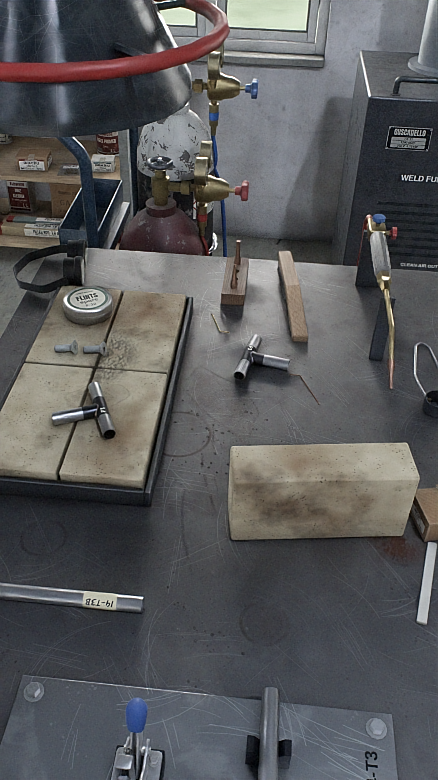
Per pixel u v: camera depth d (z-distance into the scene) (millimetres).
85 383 1121
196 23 2866
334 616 863
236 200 3265
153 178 1647
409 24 2742
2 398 1107
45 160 2778
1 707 769
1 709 767
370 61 2417
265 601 876
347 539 952
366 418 1135
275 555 929
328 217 3274
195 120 1796
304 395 1175
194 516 975
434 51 2291
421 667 815
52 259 1489
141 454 1004
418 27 2745
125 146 2640
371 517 926
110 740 737
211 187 1634
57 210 3059
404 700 785
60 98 751
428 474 1045
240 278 1403
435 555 928
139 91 783
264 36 2871
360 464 898
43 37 738
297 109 2983
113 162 2797
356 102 2482
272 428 1113
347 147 2673
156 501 994
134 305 1291
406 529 967
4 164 2848
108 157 2811
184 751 731
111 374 1138
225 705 768
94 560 917
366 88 2223
